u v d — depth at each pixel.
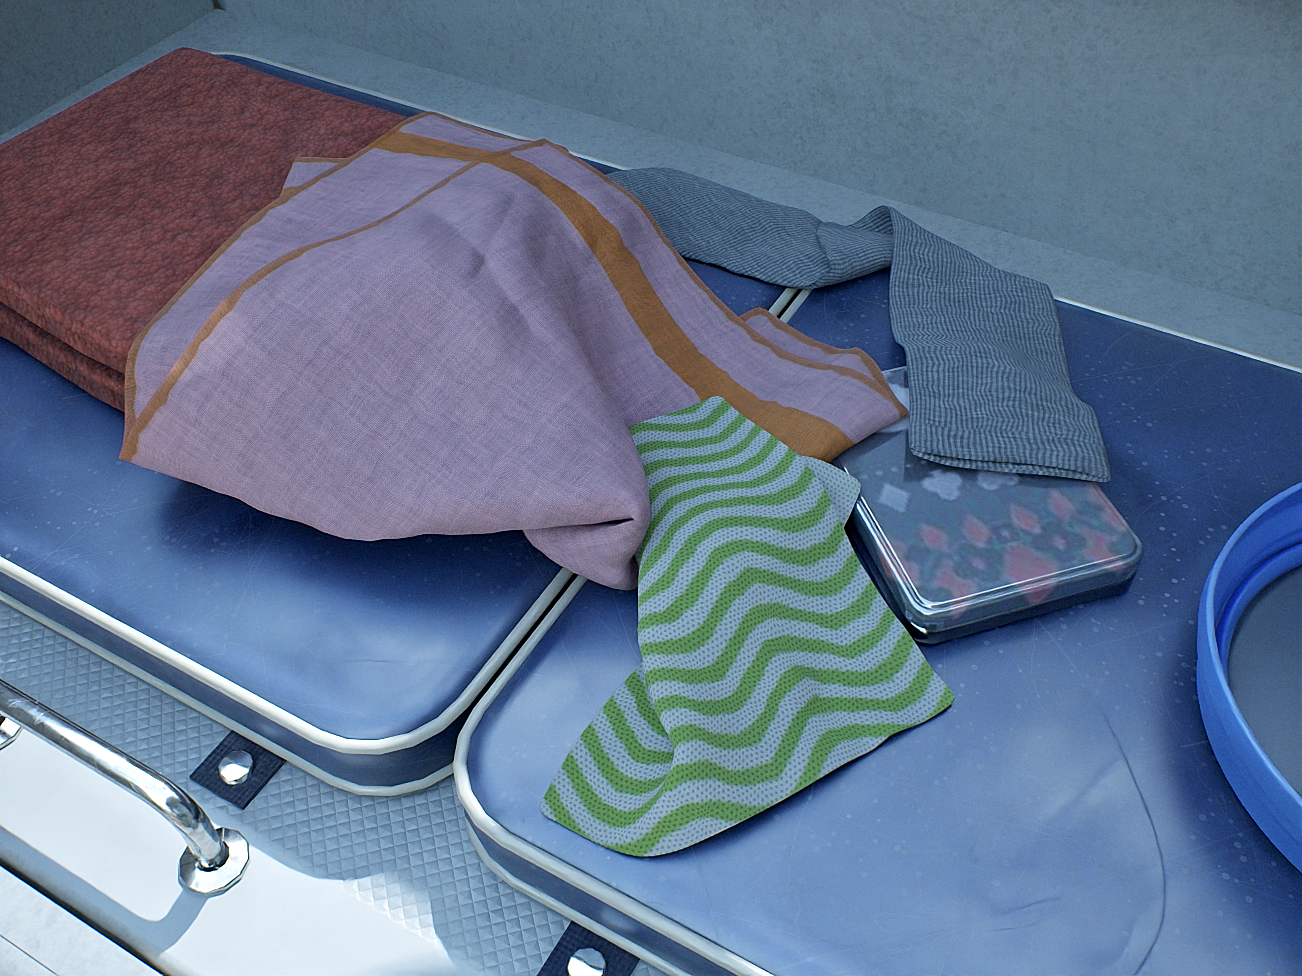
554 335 0.455
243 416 0.439
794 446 0.462
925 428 0.466
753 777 0.385
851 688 0.414
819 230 0.591
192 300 0.491
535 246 0.484
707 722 0.387
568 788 0.395
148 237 0.531
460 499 0.428
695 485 0.457
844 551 0.439
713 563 0.422
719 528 0.432
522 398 0.441
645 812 0.382
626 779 0.396
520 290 0.459
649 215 0.548
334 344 0.438
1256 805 0.372
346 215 0.524
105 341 0.488
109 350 0.497
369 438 0.436
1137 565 0.430
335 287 0.443
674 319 0.526
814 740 0.396
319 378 0.437
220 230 0.534
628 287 0.520
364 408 0.438
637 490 0.425
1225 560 0.420
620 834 0.382
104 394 0.516
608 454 0.432
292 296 0.440
